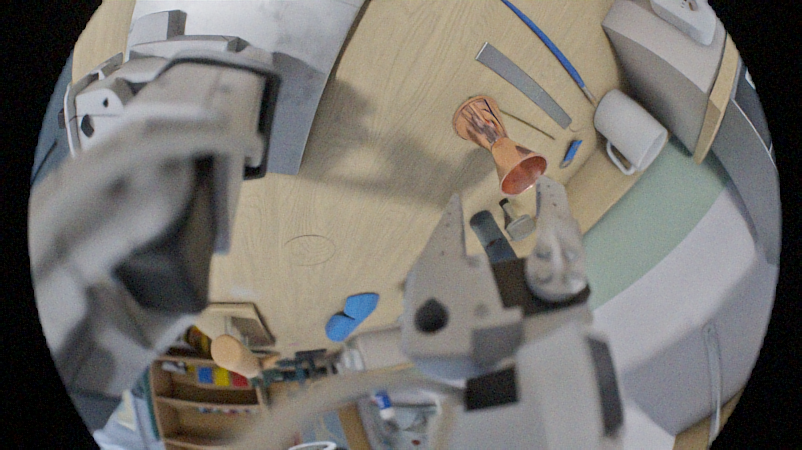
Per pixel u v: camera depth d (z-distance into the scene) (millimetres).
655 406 138
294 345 685
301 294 382
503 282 77
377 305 544
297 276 329
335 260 326
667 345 167
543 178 123
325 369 1386
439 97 175
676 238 186
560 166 305
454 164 246
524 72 167
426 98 173
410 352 65
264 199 200
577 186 341
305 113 140
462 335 64
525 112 209
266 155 90
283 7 78
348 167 207
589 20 117
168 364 820
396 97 165
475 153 241
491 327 63
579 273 60
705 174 126
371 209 263
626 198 272
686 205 168
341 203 241
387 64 141
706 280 123
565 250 67
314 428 1262
